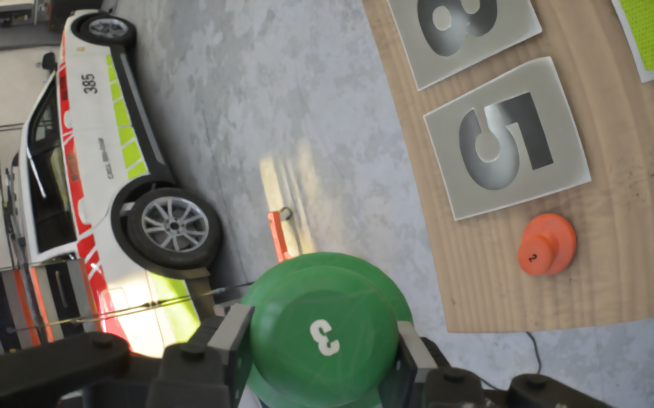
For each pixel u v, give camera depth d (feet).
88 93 10.595
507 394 0.228
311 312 0.317
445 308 1.545
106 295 7.080
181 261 8.320
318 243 6.761
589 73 1.005
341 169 6.131
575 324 1.086
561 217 1.116
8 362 0.165
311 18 6.255
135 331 6.887
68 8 18.728
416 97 1.567
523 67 1.162
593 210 1.041
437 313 4.946
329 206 6.439
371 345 0.303
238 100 8.295
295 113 6.853
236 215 8.917
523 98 1.179
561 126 1.080
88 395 0.213
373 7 1.672
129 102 11.053
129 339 6.758
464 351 4.613
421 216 5.051
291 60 6.777
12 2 18.456
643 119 0.875
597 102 0.998
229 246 9.398
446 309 1.541
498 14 1.199
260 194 8.015
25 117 20.568
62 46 11.770
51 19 18.999
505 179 1.278
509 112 1.232
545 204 1.183
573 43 1.031
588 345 3.246
